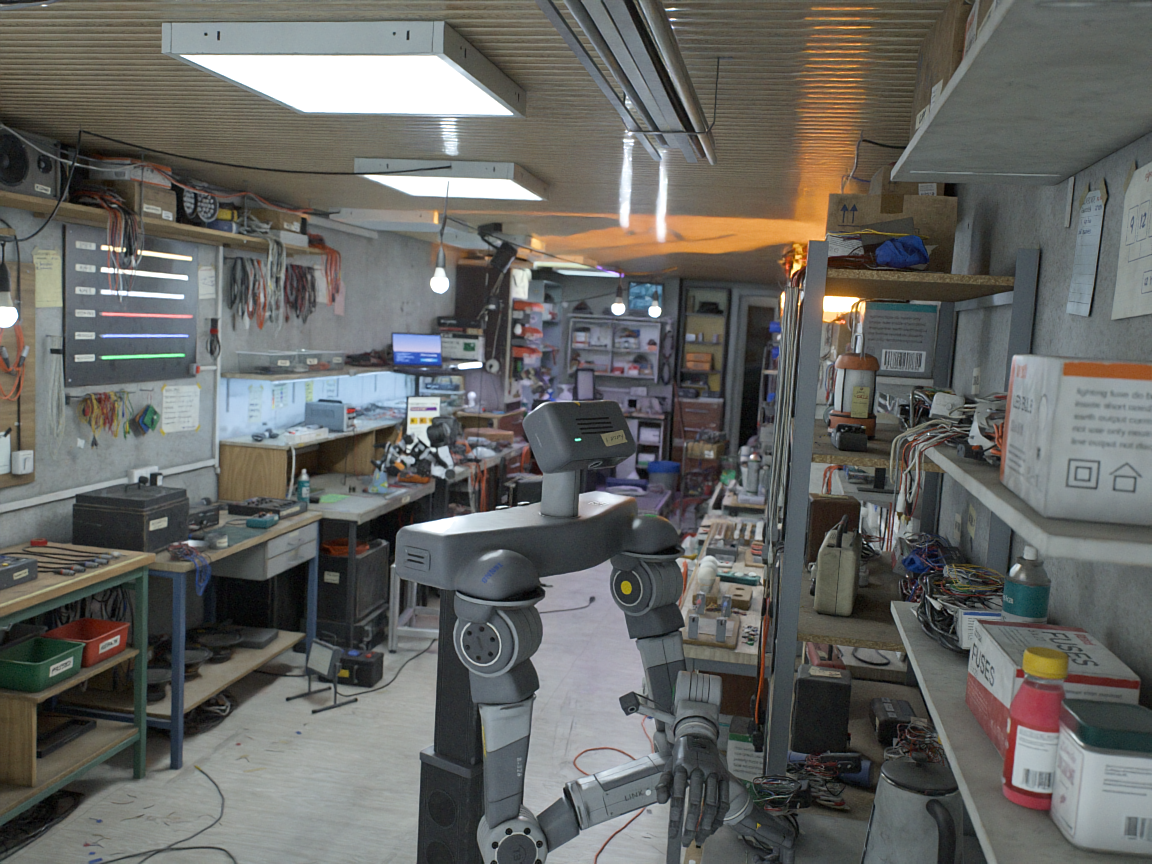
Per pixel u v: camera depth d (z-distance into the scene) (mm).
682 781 1371
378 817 3700
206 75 2580
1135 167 1358
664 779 1386
